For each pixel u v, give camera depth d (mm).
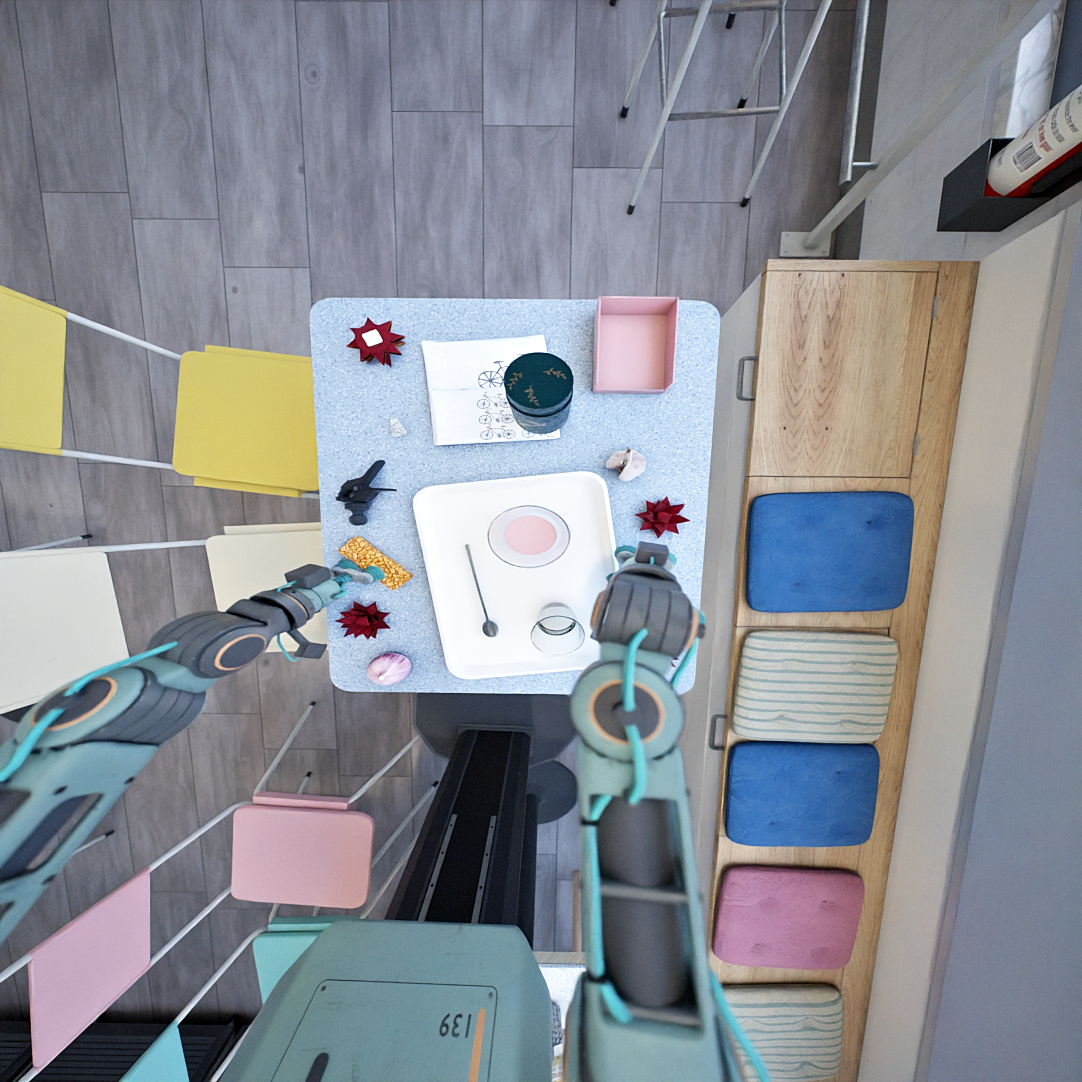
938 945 799
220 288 1177
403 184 1138
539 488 512
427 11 1081
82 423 1232
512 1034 346
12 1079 1328
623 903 192
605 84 1101
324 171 1134
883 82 1012
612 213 1144
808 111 1107
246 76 1104
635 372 491
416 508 497
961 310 757
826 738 828
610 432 505
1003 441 700
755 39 1085
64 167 1137
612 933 193
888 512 765
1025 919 636
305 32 1089
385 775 1385
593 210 1144
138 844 1427
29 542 1282
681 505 486
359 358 495
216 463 787
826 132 1114
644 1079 164
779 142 1118
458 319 488
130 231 1158
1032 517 632
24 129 1125
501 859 666
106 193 1145
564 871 1431
